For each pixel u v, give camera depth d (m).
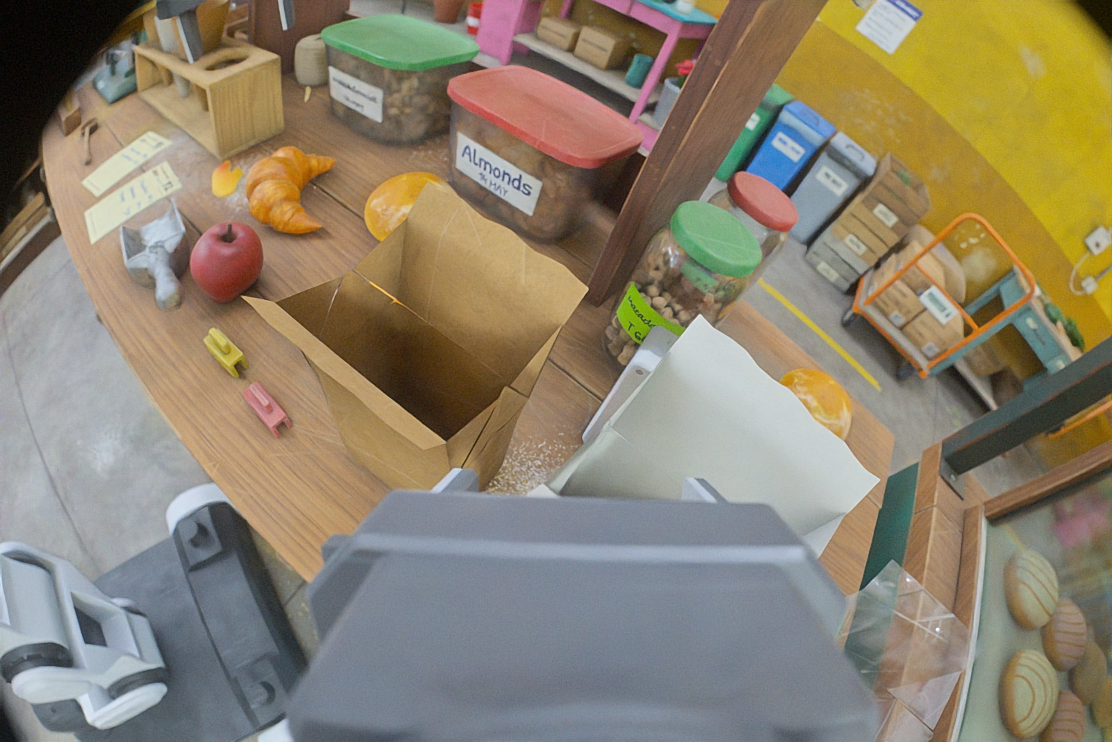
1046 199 1.671
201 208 0.345
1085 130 1.227
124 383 0.918
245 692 0.657
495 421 0.236
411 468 0.254
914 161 2.038
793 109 1.945
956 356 2.269
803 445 0.207
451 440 0.180
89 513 0.761
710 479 0.244
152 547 0.705
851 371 2.093
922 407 2.250
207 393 0.290
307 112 0.454
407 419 0.168
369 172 0.441
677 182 0.363
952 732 0.313
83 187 0.284
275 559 0.951
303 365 0.330
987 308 2.343
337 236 0.391
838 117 2.107
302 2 0.387
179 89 0.367
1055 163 1.496
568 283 0.215
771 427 0.208
